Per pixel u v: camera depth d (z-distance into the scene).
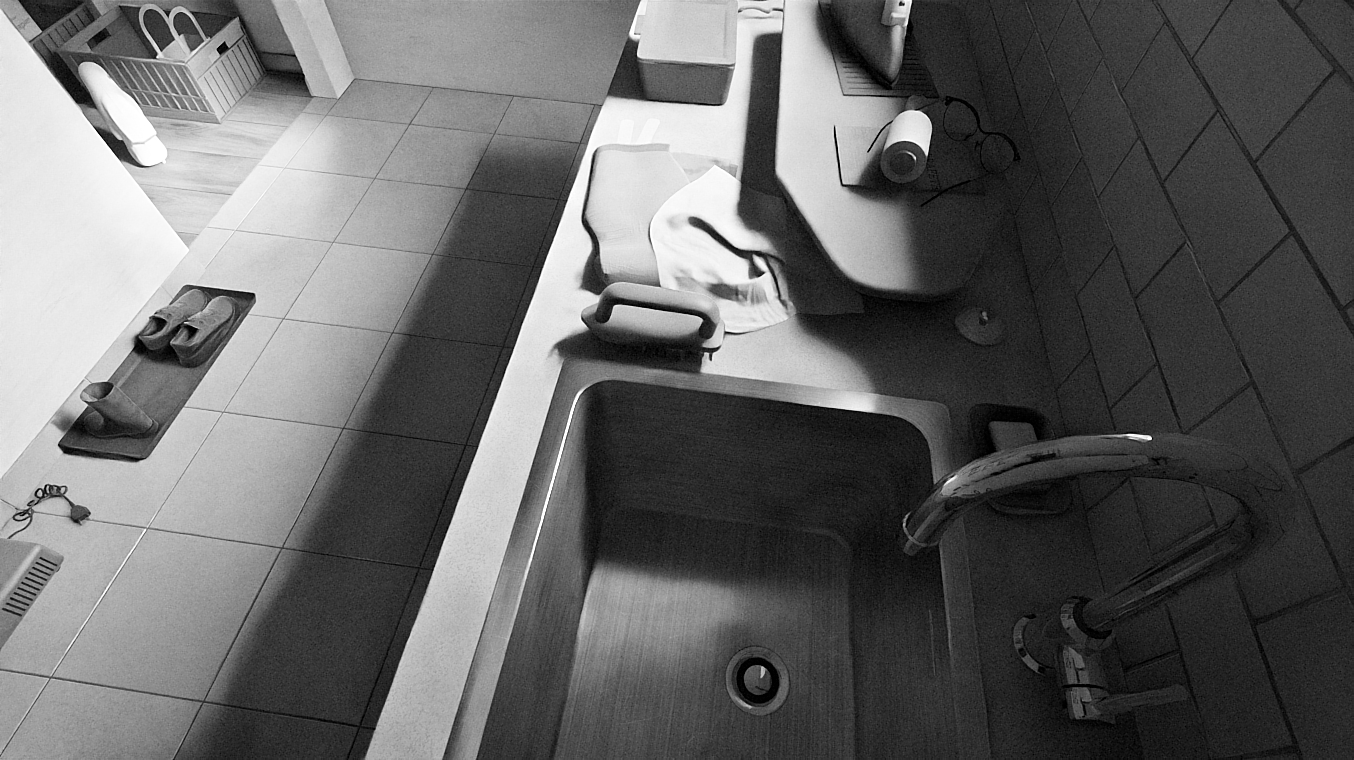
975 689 0.552
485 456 0.666
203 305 1.897
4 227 1.455
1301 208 0.446
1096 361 0.665
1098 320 0.671
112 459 1.638
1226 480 0.313
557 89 2.576
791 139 0.873
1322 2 0.451
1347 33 0.428
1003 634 0.581
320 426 1.713
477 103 2.584
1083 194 0.732
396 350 1.866
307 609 1.444
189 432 1.690
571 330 0.766
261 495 1.596
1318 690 0.391
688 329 0.725
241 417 1.721
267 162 2.330
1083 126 0.752
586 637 0.851
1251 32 0.512
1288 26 0.477
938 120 0.910
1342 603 0.383
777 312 0.791
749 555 0.922
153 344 1.778
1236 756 0.442
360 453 1.672
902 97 0.941
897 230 0.775
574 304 0.789
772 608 0.881
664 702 0.809
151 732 1.298
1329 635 0.389
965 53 1.019
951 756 0.538
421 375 1.818
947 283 0.727
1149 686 0.532
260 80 2.612
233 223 2.144
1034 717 0.542
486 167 2.355
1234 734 0.446
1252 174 0.493
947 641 0.577
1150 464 0.313
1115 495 0.607
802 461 0.809
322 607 1.448
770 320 0.783
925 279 0.729
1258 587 0.442
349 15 2.445
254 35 2.561
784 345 0.763
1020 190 0.899
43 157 1.517
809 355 0.756
